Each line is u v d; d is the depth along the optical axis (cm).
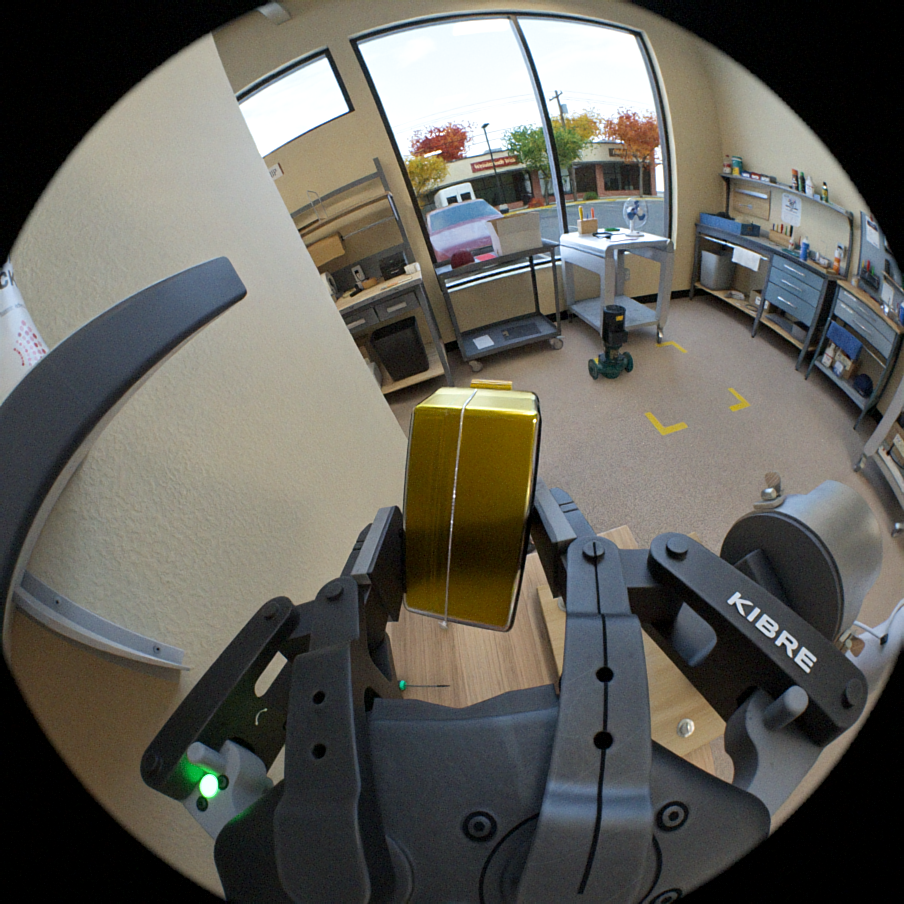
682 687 15.7
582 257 164.6
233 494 25.1
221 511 23.0
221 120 19.5
